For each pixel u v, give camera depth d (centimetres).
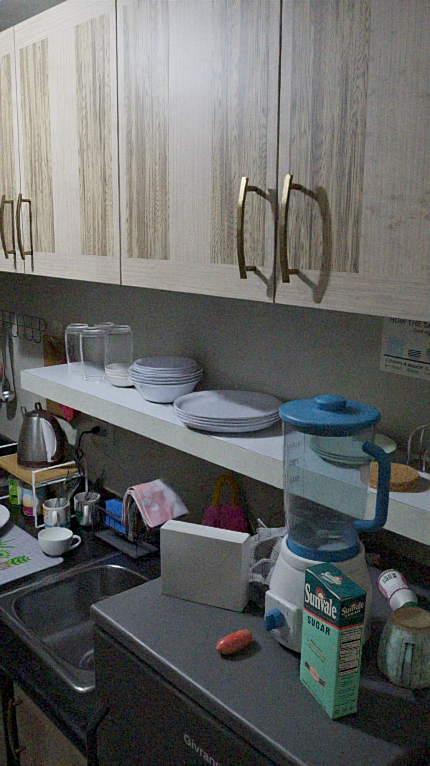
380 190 92.6
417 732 83.7
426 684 91.8
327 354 144.9
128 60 129.5
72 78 144.8
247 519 172.0
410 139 88.0
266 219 109.1
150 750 104.3
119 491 216.1
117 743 112.3
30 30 155.0
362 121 93.0
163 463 195.8
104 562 193.9
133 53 128.0
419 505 107.3
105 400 170.7
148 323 191.2
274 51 102.6
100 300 208.0
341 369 142.6
